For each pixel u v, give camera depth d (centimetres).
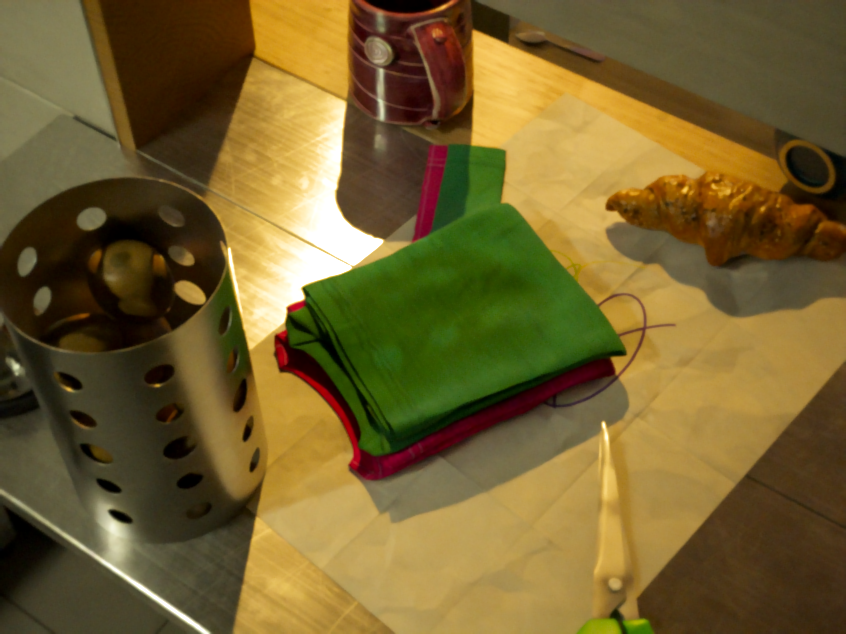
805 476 81.0
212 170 98.1
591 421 83.7
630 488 80.6
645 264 91.8
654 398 84.7
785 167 93.9
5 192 97.0
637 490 80.5
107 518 77.7
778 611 75.4
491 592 76.4
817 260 91.8
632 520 79.2
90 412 68.1
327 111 102.0
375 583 76.9
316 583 76.9
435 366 84.2
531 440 82.9
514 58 105.5
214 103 102.7
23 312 72.1
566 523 79.1
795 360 86.5
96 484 74.6
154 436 70.0
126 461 71.5
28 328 73.0
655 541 78.3
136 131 98.5
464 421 81.6
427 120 98.8
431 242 90.3
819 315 88.8
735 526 78.9
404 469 81.7
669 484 80.7
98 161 98.9
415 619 75.4
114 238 74.9
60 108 103.9
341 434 83.3
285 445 82.9
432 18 93.1
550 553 77.9
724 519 79.2
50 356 64.9
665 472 81.3
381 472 80.6
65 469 82.0
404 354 85.1
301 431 83.5
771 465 81.5
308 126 100.9
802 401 84.4
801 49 33.6
